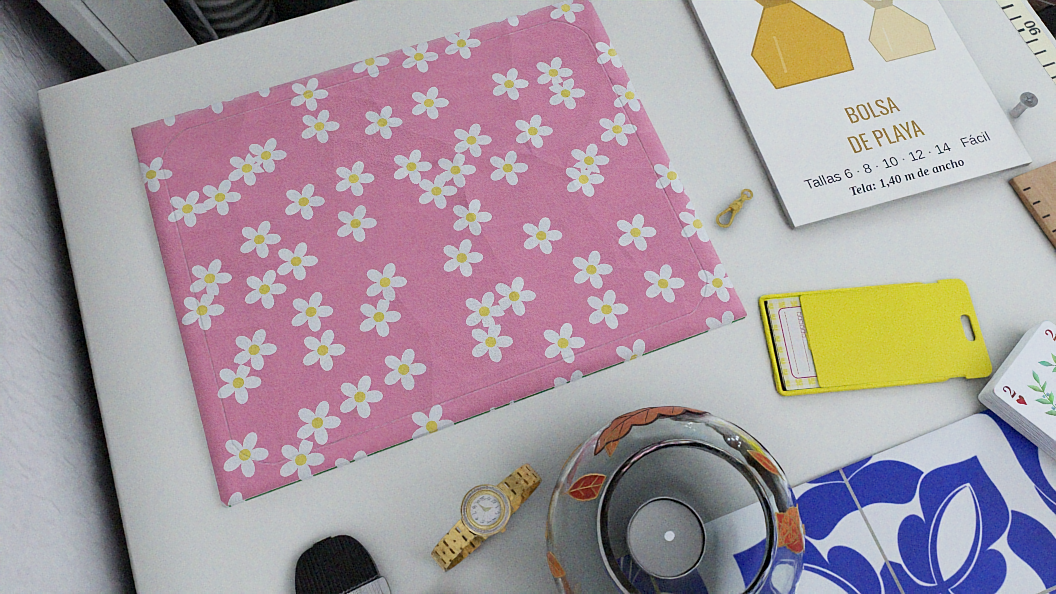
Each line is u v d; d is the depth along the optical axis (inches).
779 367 18.33
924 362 18.34
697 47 21.39
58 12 21.55
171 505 16.98
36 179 19.96
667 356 18.37
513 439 17.63
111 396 17.77
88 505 16.80
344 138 19.87
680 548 16.06
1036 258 19.43
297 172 19.51
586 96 20.44
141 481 17.14
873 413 18.00
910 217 19.75
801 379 18.20
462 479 17.30
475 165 19.68
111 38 23.25
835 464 17.59
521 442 17.61
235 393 17.56
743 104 20.56
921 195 19.97
